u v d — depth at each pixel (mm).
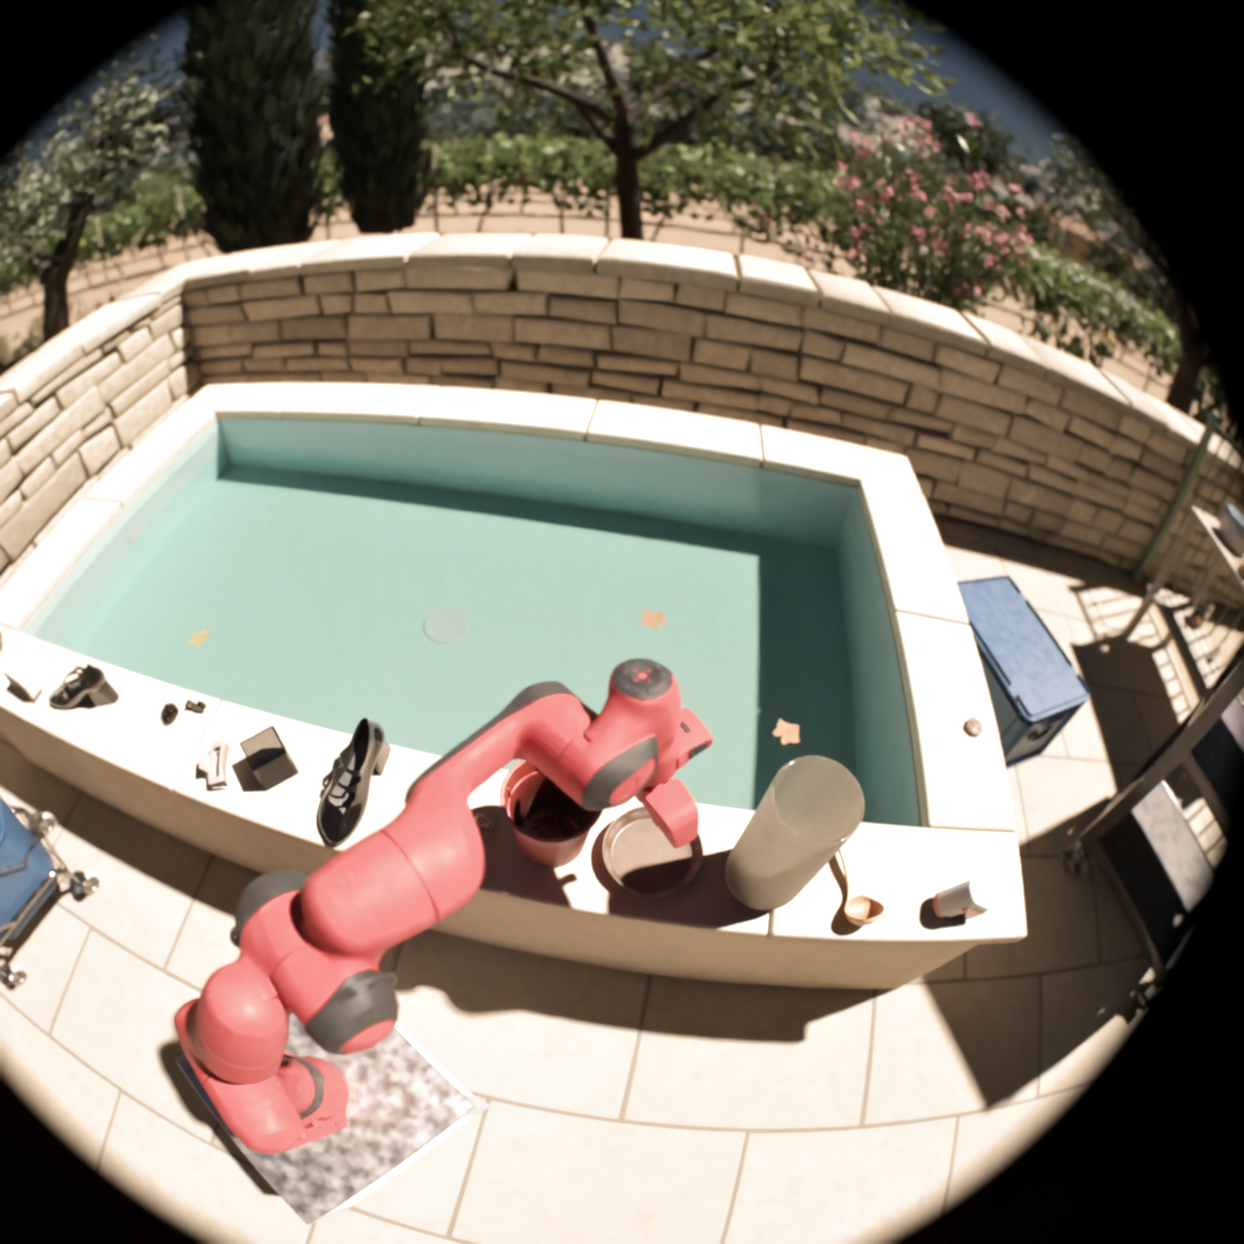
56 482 2148
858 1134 1001
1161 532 2167
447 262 2384
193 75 3276
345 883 523
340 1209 767
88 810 1590
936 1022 1181
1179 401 4123
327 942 510
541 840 931
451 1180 984
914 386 2298
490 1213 924
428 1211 918
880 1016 1225
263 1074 534
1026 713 1493
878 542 1700
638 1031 1267
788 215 6601
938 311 2227
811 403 2518
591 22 3096
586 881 1040
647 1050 1231
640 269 2254
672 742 770
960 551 2513
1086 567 2482
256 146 3998
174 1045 1134
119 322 2248
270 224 4668
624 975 1369
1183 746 963
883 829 1082
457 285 2467
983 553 2512
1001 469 2426
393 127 5085
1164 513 2162
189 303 2689
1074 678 1576
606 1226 899
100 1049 1067
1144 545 2348
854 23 2260
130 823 1581
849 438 2562
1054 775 1676
